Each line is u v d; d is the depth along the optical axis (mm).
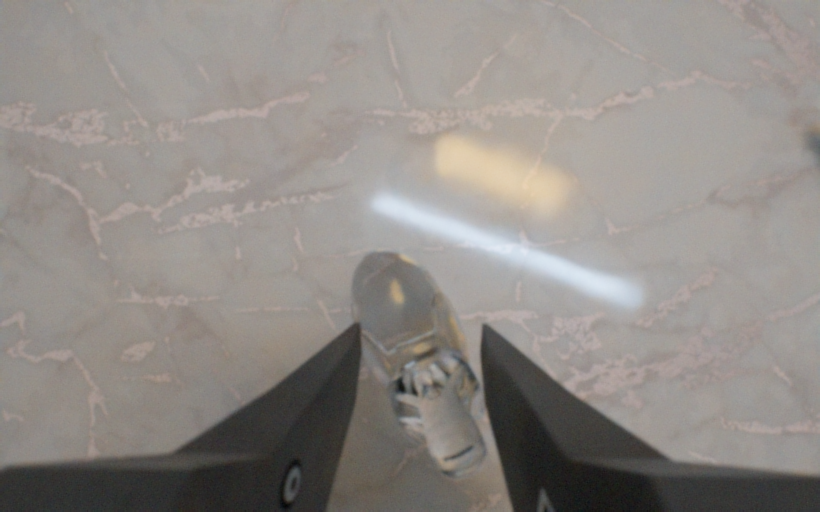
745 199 190
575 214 188
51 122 186
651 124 192
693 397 184
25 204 184
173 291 183
